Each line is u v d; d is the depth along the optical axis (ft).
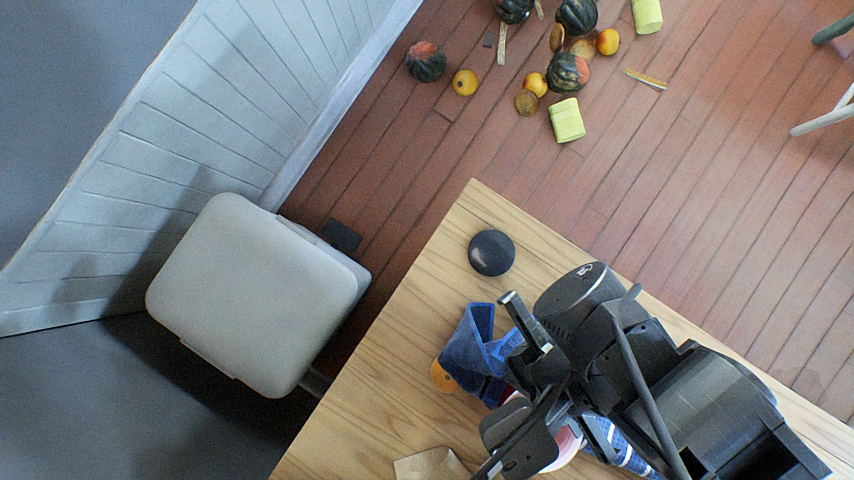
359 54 4.959
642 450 0.938
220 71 3.096
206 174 3.714
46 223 2.515
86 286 3.188
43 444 2.320
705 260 5.251
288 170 5.015
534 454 1.241
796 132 5.229
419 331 2.269
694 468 0.970
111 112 2.477
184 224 3.881
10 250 2.439
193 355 4.016
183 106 2.977
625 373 1.063
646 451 0.933
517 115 5.358
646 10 5.140
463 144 5.347
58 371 2.811
